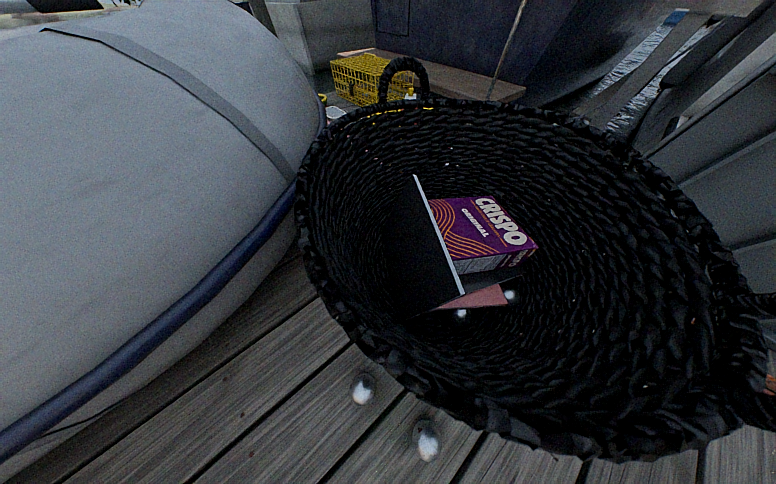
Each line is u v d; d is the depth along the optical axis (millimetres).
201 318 204
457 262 271
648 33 2361
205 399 264
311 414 257
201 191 167
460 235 289
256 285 280
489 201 357
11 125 103
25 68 112
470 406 76
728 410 73
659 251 169
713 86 855
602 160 233
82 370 134
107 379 141
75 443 231
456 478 228
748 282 294
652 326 134
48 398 127
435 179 422
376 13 1707
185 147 156
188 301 171
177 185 153
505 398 97
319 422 252
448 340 304
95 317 130
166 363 203
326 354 301
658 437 67
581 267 240
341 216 265
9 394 112
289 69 290
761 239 260
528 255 295
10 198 100
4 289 101
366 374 265
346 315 102
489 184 388
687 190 295
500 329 292
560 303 239
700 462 230
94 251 123
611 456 65
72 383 133
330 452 235
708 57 1150
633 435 68
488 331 300
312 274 117
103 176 124
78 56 128
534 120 273
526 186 332
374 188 362
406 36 1622
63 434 155
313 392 272
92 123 122
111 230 128
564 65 1385
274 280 375
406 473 225
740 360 89
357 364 294
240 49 219
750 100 217
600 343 150
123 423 245
